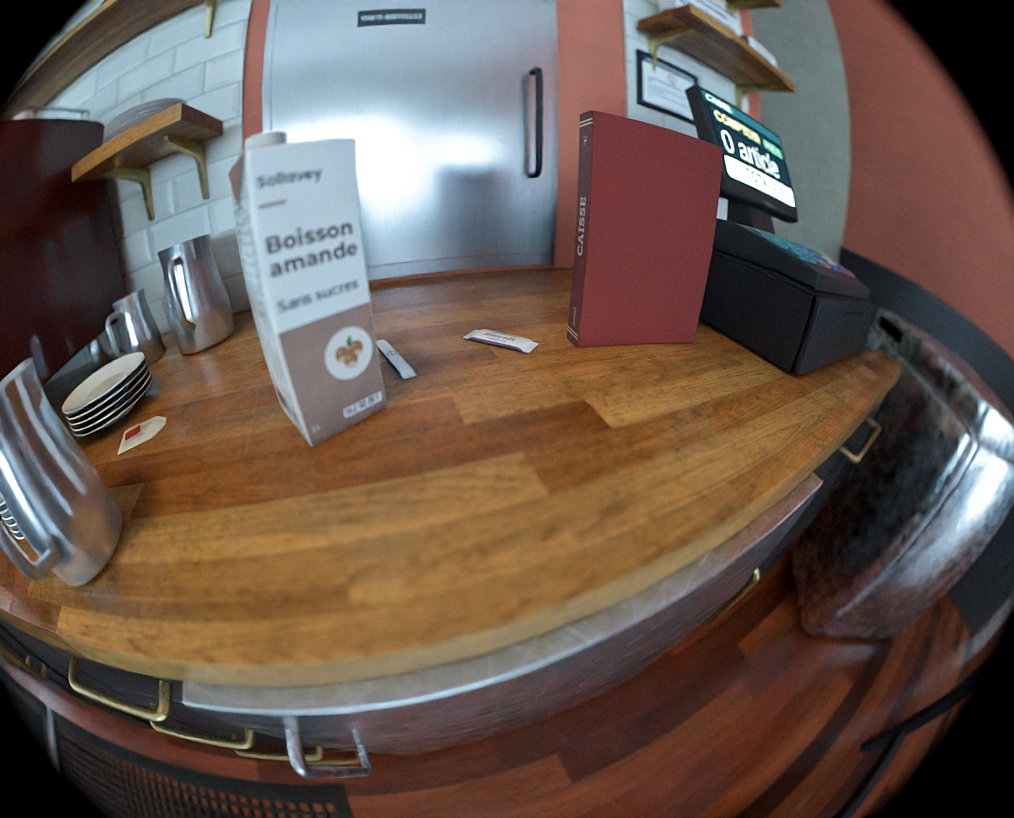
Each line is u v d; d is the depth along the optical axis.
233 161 0.404
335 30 0.316
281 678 0.119
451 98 0.458
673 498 0.196
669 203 0.296
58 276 0.202
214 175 0.402
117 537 0.136
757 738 0.450
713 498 0.192
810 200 1.165
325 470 0.219
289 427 0.258
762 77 0.421
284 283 0.179
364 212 0.530
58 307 0.213
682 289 0.355
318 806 0.377
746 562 0.231
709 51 0.413
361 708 0.127
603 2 0.386
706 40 0.368
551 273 0.684
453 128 0.492
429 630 0.134
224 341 0.430
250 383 0.320
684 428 0.254
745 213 0.449
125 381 0.268
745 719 0.521
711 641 0.777
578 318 0.360
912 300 0.724
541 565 0.164
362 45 0.352
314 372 0.217
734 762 0.414
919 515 0.344
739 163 0.387
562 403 0.286
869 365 0.387
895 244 0.736
